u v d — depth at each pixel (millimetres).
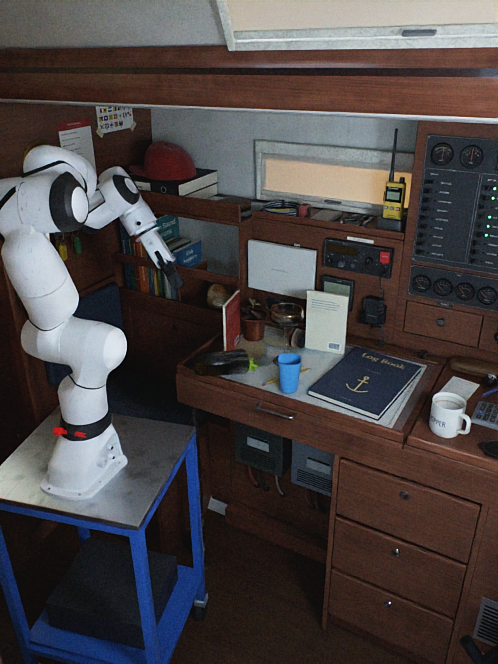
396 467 1488
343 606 1804
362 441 1509
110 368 1302
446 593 1576
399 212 1777
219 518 2337
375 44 1081
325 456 1875
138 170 2119
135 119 2202
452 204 1622
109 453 1440
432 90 1060
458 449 1382
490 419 1505
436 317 1783
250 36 1190
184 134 2232
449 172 1592
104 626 1605
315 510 2122
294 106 1217
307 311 1815
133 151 2231
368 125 1891
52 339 1286
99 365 1286
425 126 1577
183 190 2025
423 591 1614
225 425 2192
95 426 1391
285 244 1932
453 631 1622
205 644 1859
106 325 1303
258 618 1940
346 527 1661
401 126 1843
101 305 2194
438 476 1436
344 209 1998
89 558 1764
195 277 2097
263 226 1956
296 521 2195
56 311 1200
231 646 1853
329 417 1527
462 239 1647
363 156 1882
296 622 1926
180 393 1779
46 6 1405
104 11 1337
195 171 2111
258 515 2255
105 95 1445
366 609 1758
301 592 2028
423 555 1562
